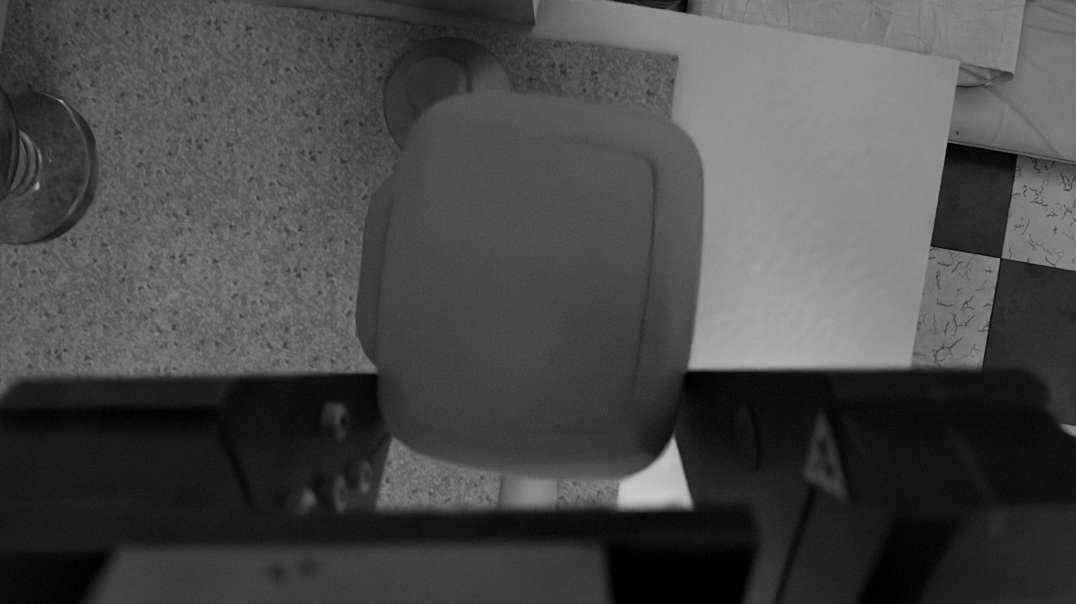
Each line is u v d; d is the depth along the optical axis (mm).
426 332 139
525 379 139
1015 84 991
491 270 139
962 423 73
